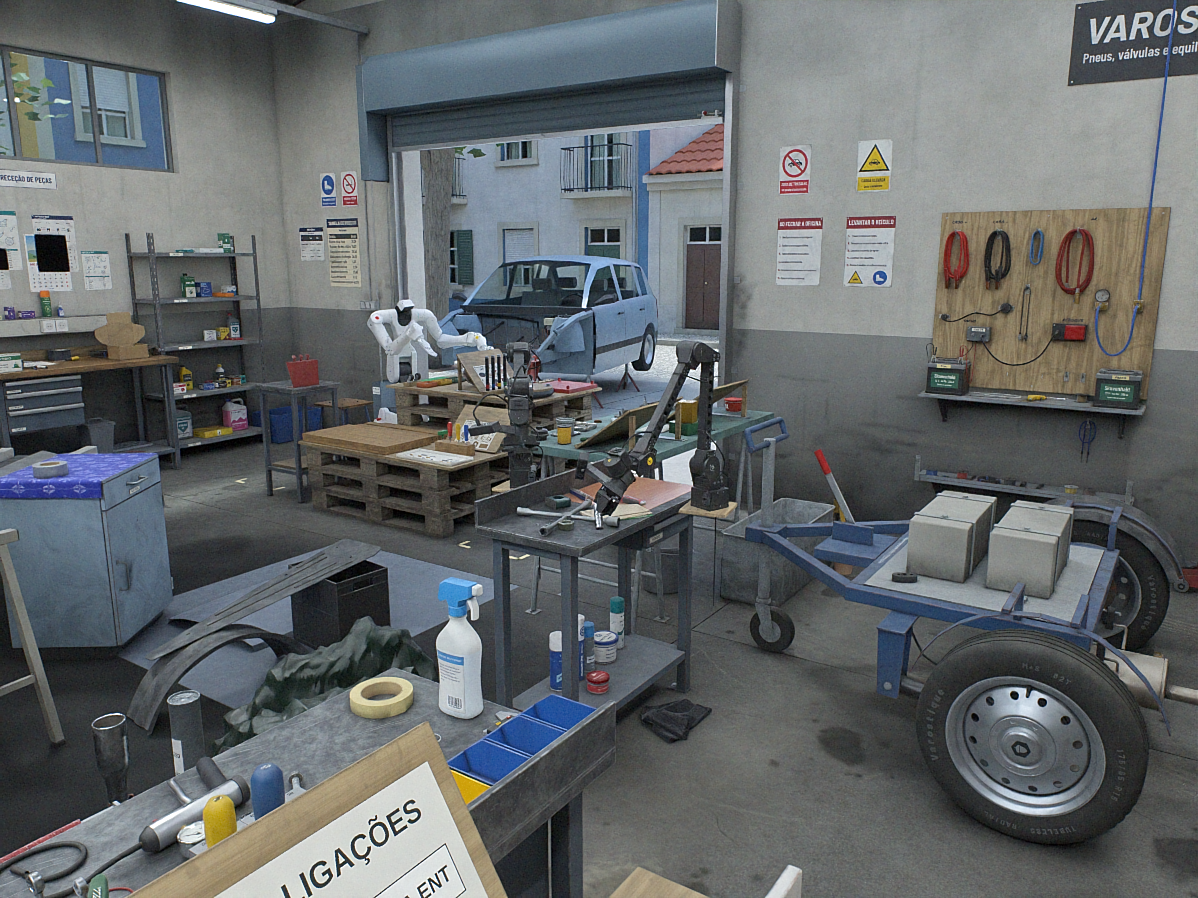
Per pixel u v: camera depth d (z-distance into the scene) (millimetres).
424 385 6440
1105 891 2398
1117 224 4662
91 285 6991
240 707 3127
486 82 6371
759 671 3669
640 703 3405
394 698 1575
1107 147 4644
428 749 785
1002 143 4912
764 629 3826
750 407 6028
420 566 4910
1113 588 3702
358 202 7776
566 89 6160
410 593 4516
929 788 2862
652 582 4502
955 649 2670
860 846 2580
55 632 3734
